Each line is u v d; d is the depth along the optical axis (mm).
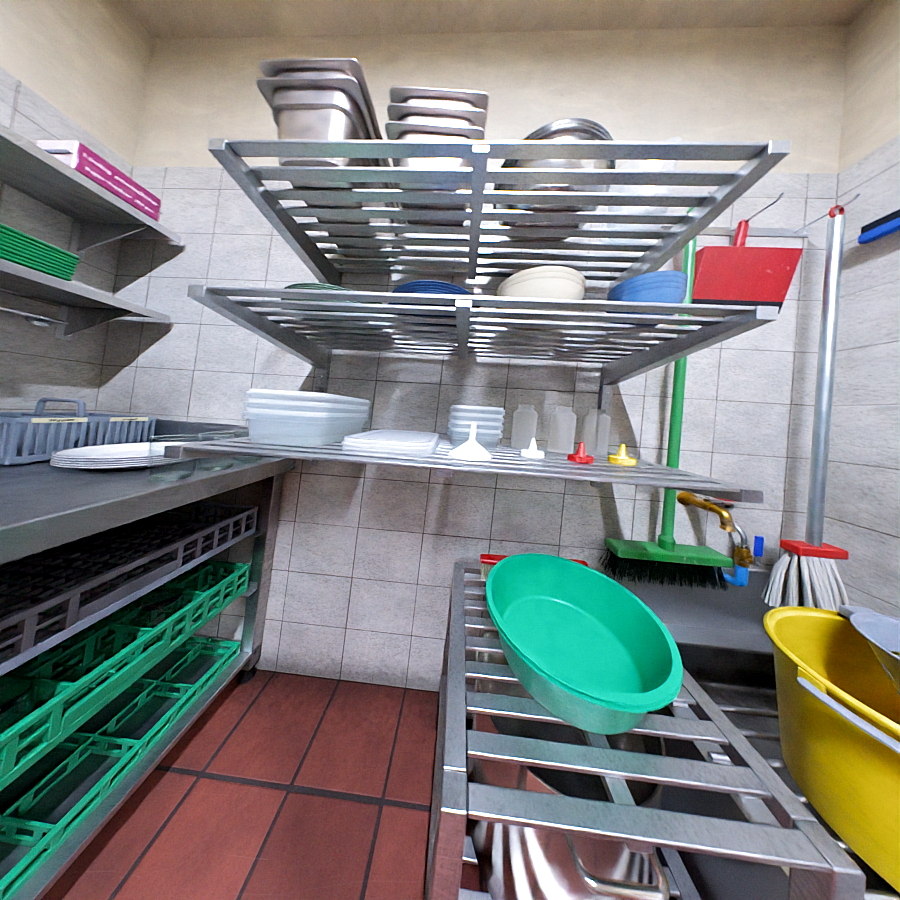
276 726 581
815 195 668
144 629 464
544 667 312
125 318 761
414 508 695
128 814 447
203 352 744
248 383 733
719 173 371
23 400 630
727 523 547
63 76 635
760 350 662
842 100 673
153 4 720
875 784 287
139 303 761
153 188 771
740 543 608
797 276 663
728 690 552
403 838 440
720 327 368
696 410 665
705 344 400
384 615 690
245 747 543
